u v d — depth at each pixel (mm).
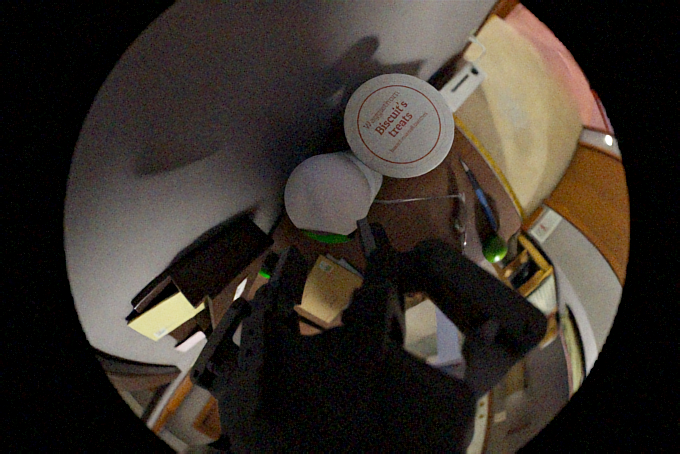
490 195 215
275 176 226
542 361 434
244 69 62
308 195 129
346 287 366
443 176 229
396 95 108
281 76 92
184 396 440
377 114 119
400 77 100
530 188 729
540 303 534
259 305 70
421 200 255
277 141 165
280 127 150
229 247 177
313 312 449
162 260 96
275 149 174
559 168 536
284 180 265
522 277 754
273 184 239
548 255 526
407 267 66
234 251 179
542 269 559
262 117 116
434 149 119
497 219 225
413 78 97
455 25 146
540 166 629
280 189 278
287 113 140
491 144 740
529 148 625
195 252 142
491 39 330
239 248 186
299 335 52
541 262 585
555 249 482
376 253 70
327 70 124
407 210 269
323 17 57
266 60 68
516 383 508
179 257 123
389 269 62
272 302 70
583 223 286
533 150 614
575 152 358
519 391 414
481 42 393
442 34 176
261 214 278
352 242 322
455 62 572
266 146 155
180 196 89
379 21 86
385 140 127
